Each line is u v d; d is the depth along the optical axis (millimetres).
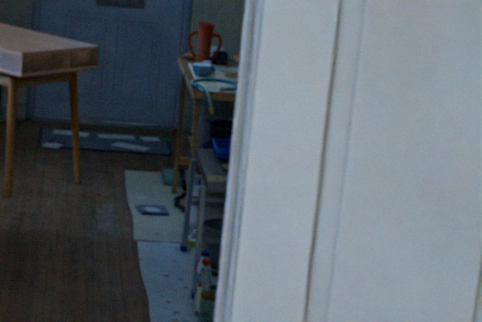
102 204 7157
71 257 6258
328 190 2013
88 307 5647
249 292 2053
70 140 8452
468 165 1981
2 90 8779
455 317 2035
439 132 1974
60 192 7302
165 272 6174
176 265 6286
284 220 2023
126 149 8367
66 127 8813
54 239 6495
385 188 2000
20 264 6092
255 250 2037
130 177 7737
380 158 1990
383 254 2023
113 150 8310
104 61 8929
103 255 6332
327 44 1957
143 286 5967
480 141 1971
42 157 7995
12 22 8679
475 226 2000
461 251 2011
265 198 2018
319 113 1981
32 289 5792
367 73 1964
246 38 2092
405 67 1957
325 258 2037
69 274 6026
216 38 8849
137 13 8881
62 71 7140
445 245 2011
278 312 2056
